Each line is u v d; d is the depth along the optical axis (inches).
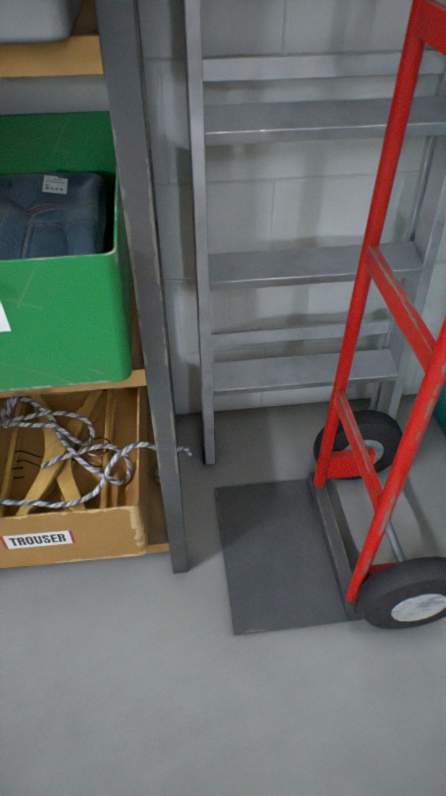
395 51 36.11
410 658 40.26
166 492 37.06
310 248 41.30
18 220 32.16
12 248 29.86
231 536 46.97
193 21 29.50
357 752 36.09
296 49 35.33
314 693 38.59
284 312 49.86
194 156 33.91
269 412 57.64
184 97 36.49
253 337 46.81
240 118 33.68
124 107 20.30
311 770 35.38
